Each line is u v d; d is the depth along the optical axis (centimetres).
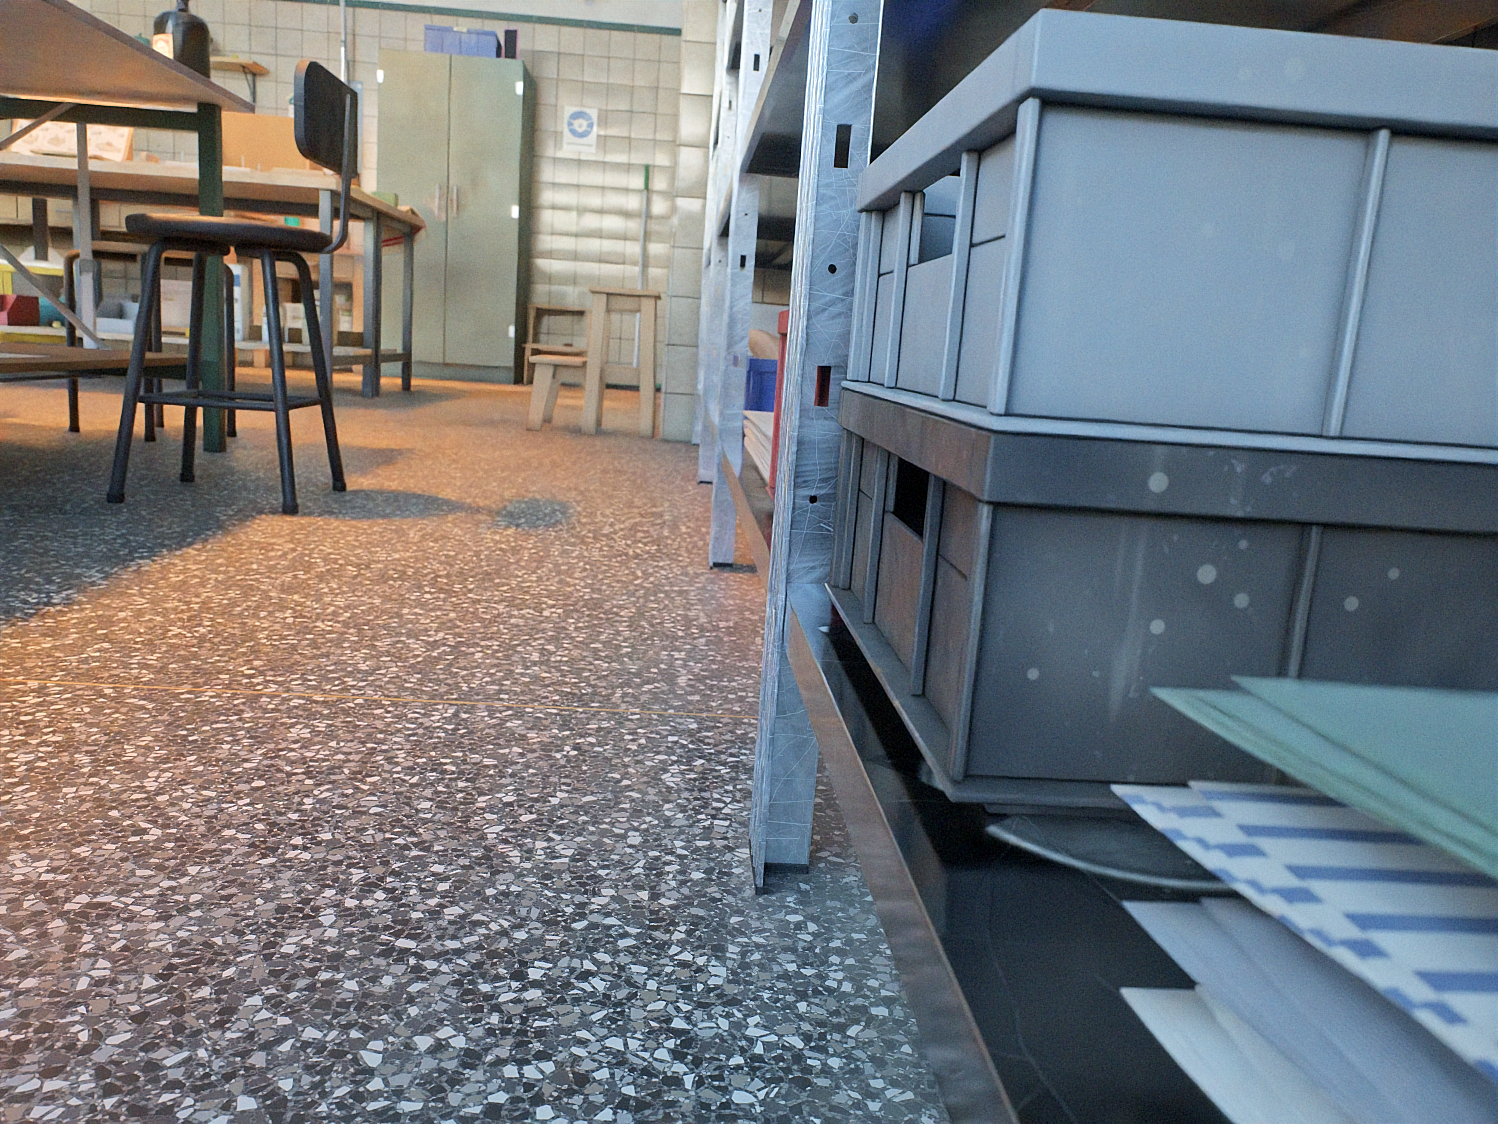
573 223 711.7
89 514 176.9
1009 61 32.0
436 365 673.5
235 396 211.0
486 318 664.7
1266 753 20.9
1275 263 32.4
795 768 71.7
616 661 117.5
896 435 45.0
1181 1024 24.5
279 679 104.1
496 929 63.6
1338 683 24.3
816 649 54.1
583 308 695.6
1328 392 33.0
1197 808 23.9
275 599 132.9
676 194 357.1
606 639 125.7
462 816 77.9
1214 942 23.3
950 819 35.3
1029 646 34.3
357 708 97.9
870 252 57.8
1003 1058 23.3
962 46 98.2
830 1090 51.8
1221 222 32.1
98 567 142.5
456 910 65.3
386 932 62.5
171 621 120.6
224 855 69.9
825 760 47.4
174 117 248.6
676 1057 53.4
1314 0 80.1
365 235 466.8
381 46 686.5
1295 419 33.3
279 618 124.8
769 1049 54.5
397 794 80.7
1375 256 32.5
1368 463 32.5
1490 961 18.1
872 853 36.3
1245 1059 23.4
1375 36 86.4
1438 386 33.3
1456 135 32.0
